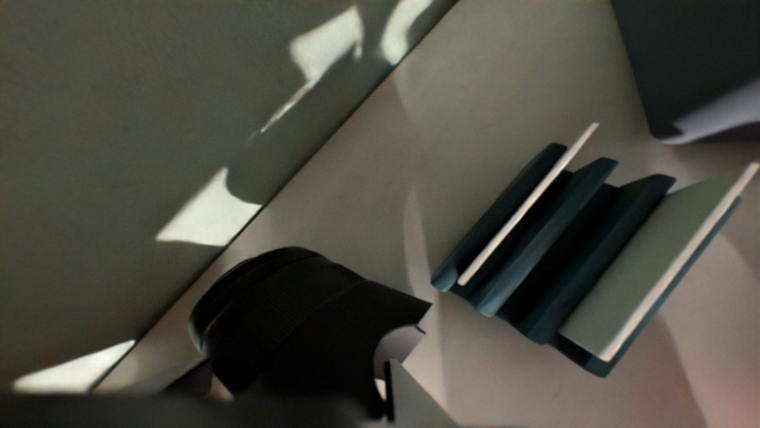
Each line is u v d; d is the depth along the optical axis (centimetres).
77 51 7.2
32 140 7.7
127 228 11.8
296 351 7.5
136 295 14.9
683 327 11.1
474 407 12.0
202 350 9.4
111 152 9.4
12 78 6.7
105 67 7.8
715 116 10.3
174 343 16.6
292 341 7.7
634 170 13.3
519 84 16.2
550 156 11.7
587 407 11.0
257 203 17.8
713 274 11.4
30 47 6.6
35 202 8.7
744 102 9.3
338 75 15.6
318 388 6.6
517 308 12.0
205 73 10.0
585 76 15.4
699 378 10.5
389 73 19.6
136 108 9.1
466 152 15.7
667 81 12.2
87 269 11.6
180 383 7.6
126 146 9.6
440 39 18.7
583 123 14.6
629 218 10.2
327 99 16.3
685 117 11.2
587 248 10.7
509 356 12.2
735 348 10.5
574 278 10.1
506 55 17.1
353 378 6.6
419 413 5.9
